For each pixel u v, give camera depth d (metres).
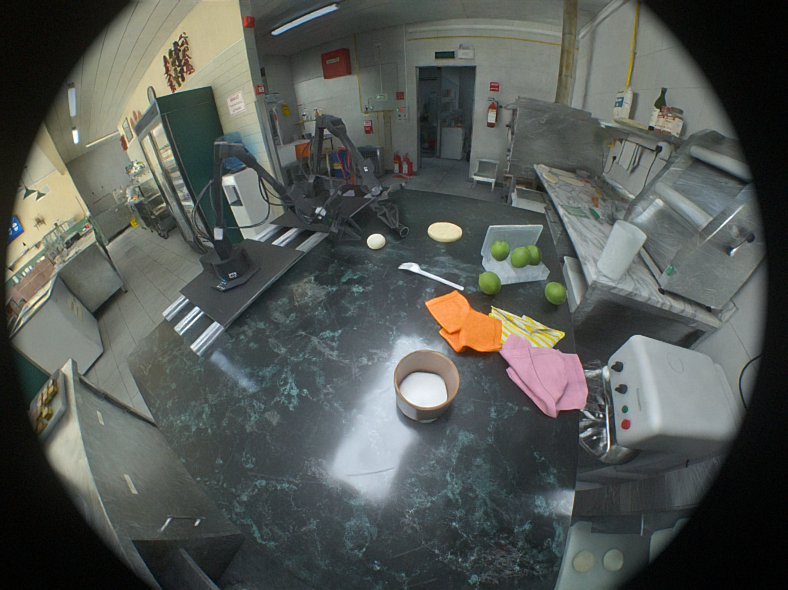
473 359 0.481
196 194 1.835
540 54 2.042
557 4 1.135
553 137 1.631
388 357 0.503
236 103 1.569
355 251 0.829
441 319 0.562
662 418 0.293
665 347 0.426
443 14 2.037
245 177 1.889
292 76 3.711
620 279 0.592
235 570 0.424
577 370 0.418
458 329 0.527
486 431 0.363
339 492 0.300
